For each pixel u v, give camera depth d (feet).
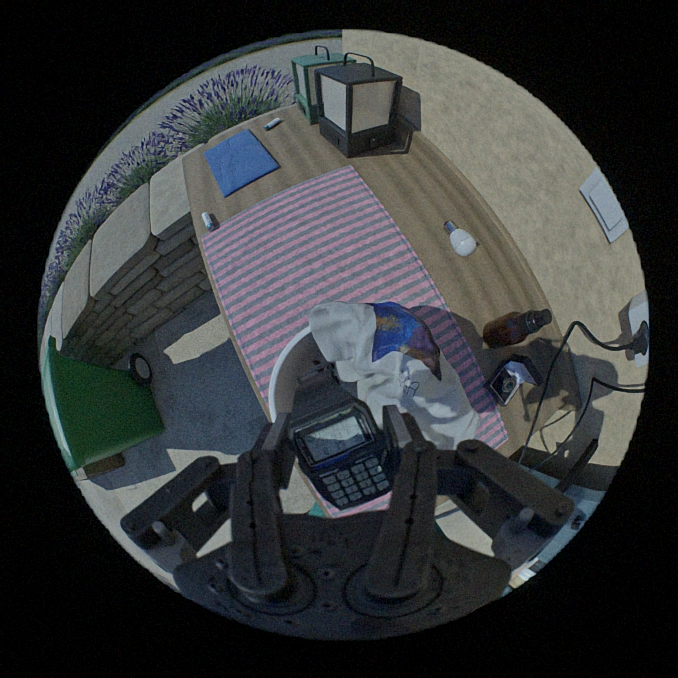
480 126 0.899
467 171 1.261
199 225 1.480
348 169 1.530
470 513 0.229
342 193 1.495
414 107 1.217
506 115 0.669
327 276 1.406
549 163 0.661
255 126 1.648
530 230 1.070
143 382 3.642
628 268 0.449
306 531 0.178
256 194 1.509
